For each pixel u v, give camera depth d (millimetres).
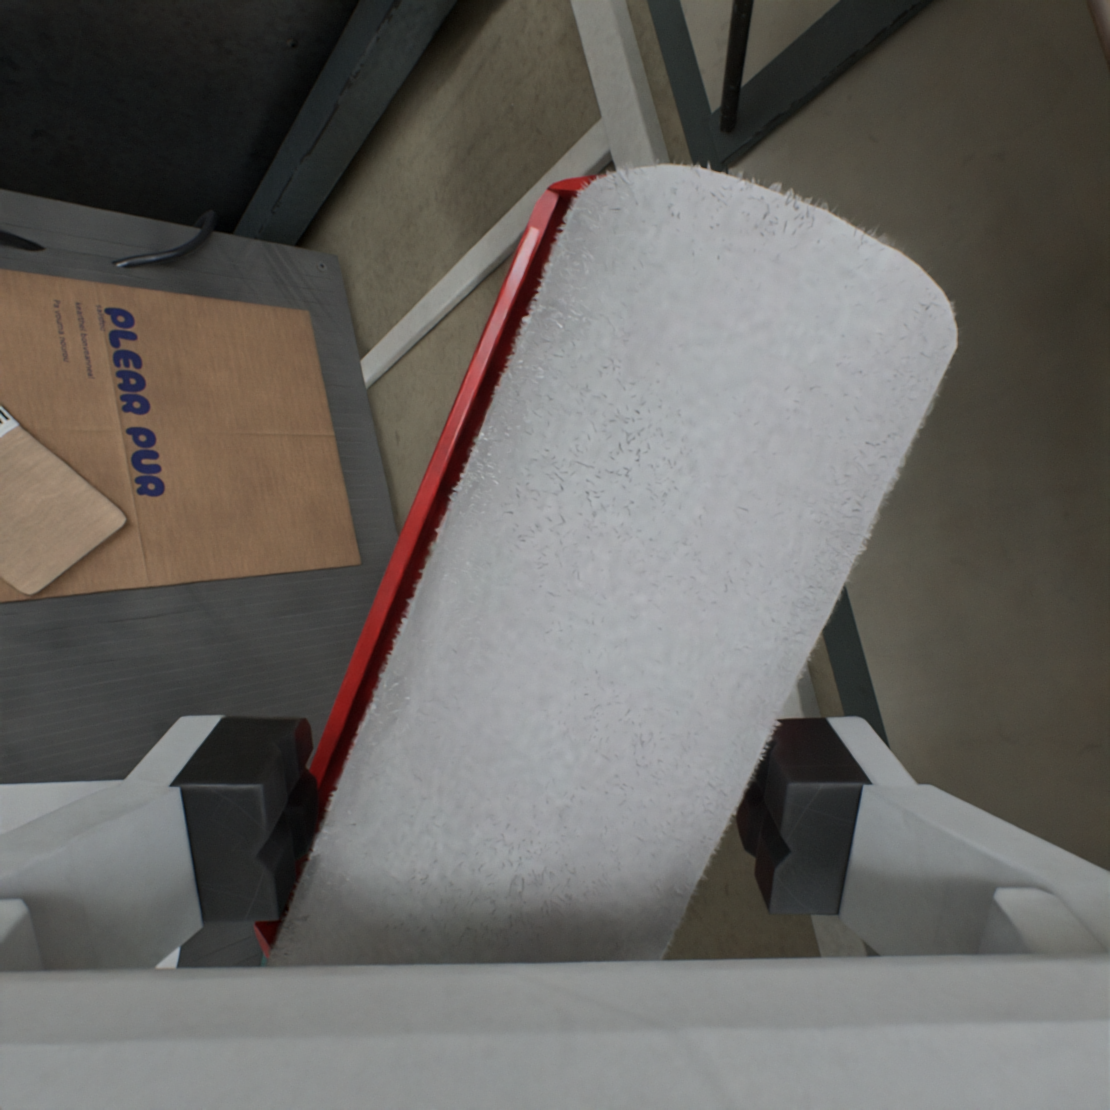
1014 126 275
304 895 84
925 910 76
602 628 67
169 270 539
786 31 336
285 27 520
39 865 65
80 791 431
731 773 75
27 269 480
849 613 344
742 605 68
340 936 76
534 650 68
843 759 85
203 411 526
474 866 71
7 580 422
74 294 490
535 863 70
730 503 65
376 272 616
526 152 470
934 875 74
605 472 66
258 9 503
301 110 566
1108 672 272
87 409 479
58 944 68
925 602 318
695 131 377
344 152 576
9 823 407
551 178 440
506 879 70
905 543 322
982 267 288
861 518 74
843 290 62
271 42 529
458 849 71
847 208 324
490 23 481
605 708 68
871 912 82
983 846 70
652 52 391
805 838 83
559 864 70
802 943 381
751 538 66
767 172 350
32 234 487
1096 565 271
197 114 575
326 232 672
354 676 95
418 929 72
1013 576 292
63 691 440
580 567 67
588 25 398
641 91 384
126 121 566
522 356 76
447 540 78
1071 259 267
